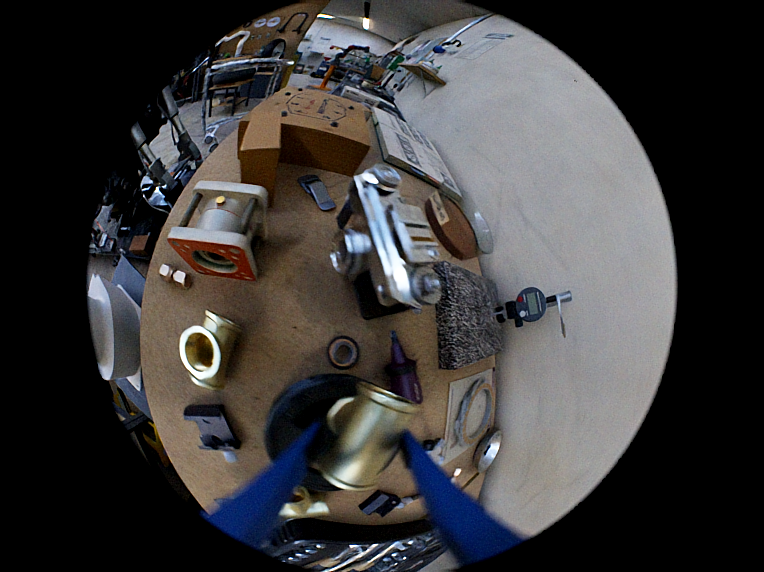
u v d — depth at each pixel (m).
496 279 0.366
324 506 0.056
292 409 0.091
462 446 0.196
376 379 0.168
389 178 0.132
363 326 0.180
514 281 0.323
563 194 0.194
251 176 0.103
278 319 0.136
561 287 0.220
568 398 0.146
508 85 0.186
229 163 0.131
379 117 0.369
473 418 0.229
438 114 0.525
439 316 0.235
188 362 0.052
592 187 0.119
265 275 0.139
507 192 0.328
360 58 2.090
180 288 0.083
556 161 0.184
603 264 0.128
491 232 0.380
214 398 0.076
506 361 0.310
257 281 0.134
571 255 0.199
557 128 0.136
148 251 0.267
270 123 0.092
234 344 0.106
